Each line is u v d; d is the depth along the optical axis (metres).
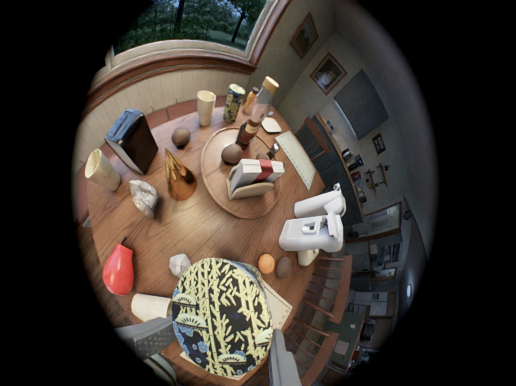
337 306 0.309
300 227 0.326
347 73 0.895
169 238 0.201
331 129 1.620
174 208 0.233
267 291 0.276
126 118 0.092
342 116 1.400
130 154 0.121
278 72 1.193
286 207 0.455
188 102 0.699
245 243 0.309
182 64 0.413
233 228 0.306
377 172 1.216
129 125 0.099
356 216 1.517
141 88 0.280
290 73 1.348
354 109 1.022
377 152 1.089
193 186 0.267
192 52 0.412
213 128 0.392
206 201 0.291
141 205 0.133
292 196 0.504
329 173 1.718
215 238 0.269
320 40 0.756
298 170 0.612
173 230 0.214
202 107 0.290
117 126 0.075
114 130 0.070
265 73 1.087
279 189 0.404
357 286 1.573
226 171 0.317
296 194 0.527
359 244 2.012
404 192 0.693
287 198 0.479
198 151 0.326
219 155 0.322
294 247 0.307
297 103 1.947
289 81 1.560
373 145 1.124
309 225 0.299
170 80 0.435
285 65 1.112
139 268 0.120
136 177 0.182
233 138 0.378
